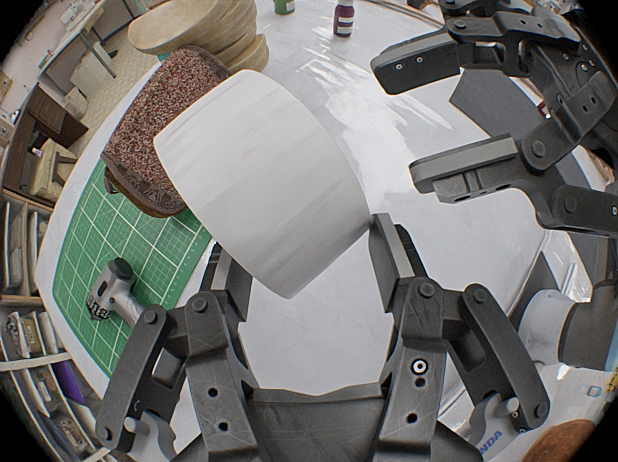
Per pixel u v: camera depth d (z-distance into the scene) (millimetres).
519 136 319
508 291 272
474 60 67
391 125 315
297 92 325
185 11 147
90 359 246
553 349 156
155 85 164
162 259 279
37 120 566
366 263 282
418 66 74
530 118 332
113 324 259
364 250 285
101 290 223
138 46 158
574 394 196
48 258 277
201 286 80
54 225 290
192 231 285
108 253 279
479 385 51
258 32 356
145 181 189
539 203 52
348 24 316
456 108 326
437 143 312
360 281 278
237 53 268
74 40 603
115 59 1337
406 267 76
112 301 227
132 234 284
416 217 292
